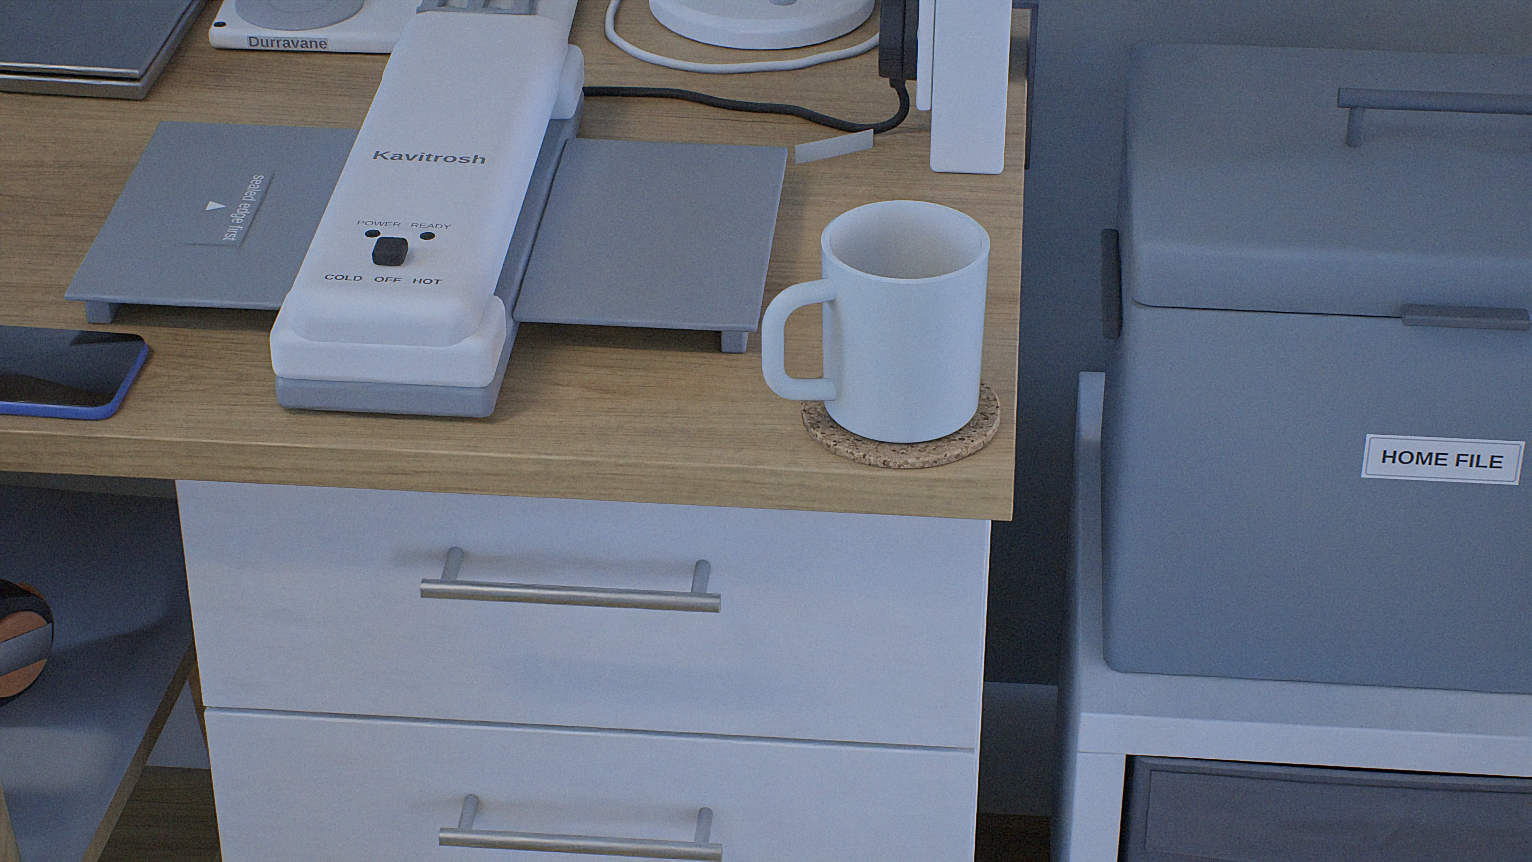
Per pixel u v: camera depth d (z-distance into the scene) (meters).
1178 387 1.757
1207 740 1.844
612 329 1.598
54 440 1.516
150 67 1.828
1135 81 1.885
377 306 1.490
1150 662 1.866
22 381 1.537
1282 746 1.842
